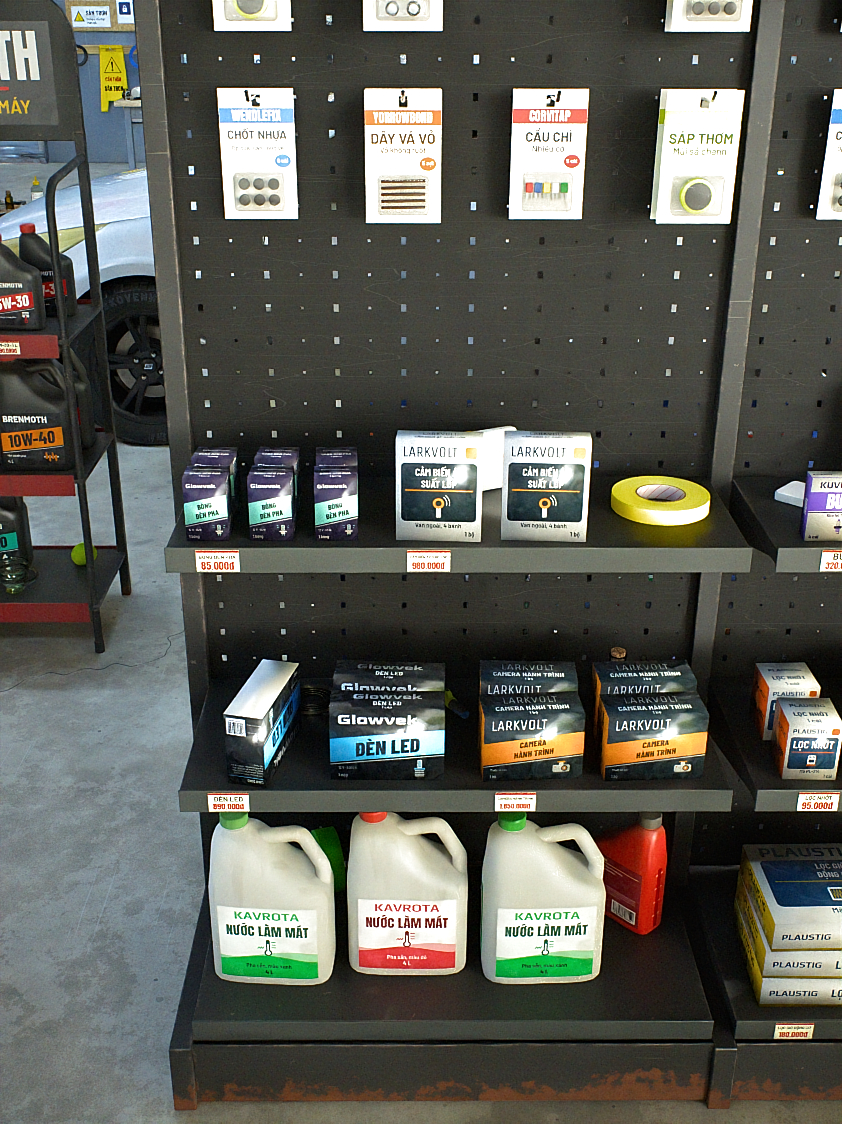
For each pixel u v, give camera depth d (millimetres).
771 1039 2197
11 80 3184
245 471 2050
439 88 1812
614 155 1851
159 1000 2279
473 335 1960
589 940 2059
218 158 1850
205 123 1830
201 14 1771
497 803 1899
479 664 2198
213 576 2127
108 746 3032
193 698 2200
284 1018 2023
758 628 2172
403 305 4750
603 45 1790
